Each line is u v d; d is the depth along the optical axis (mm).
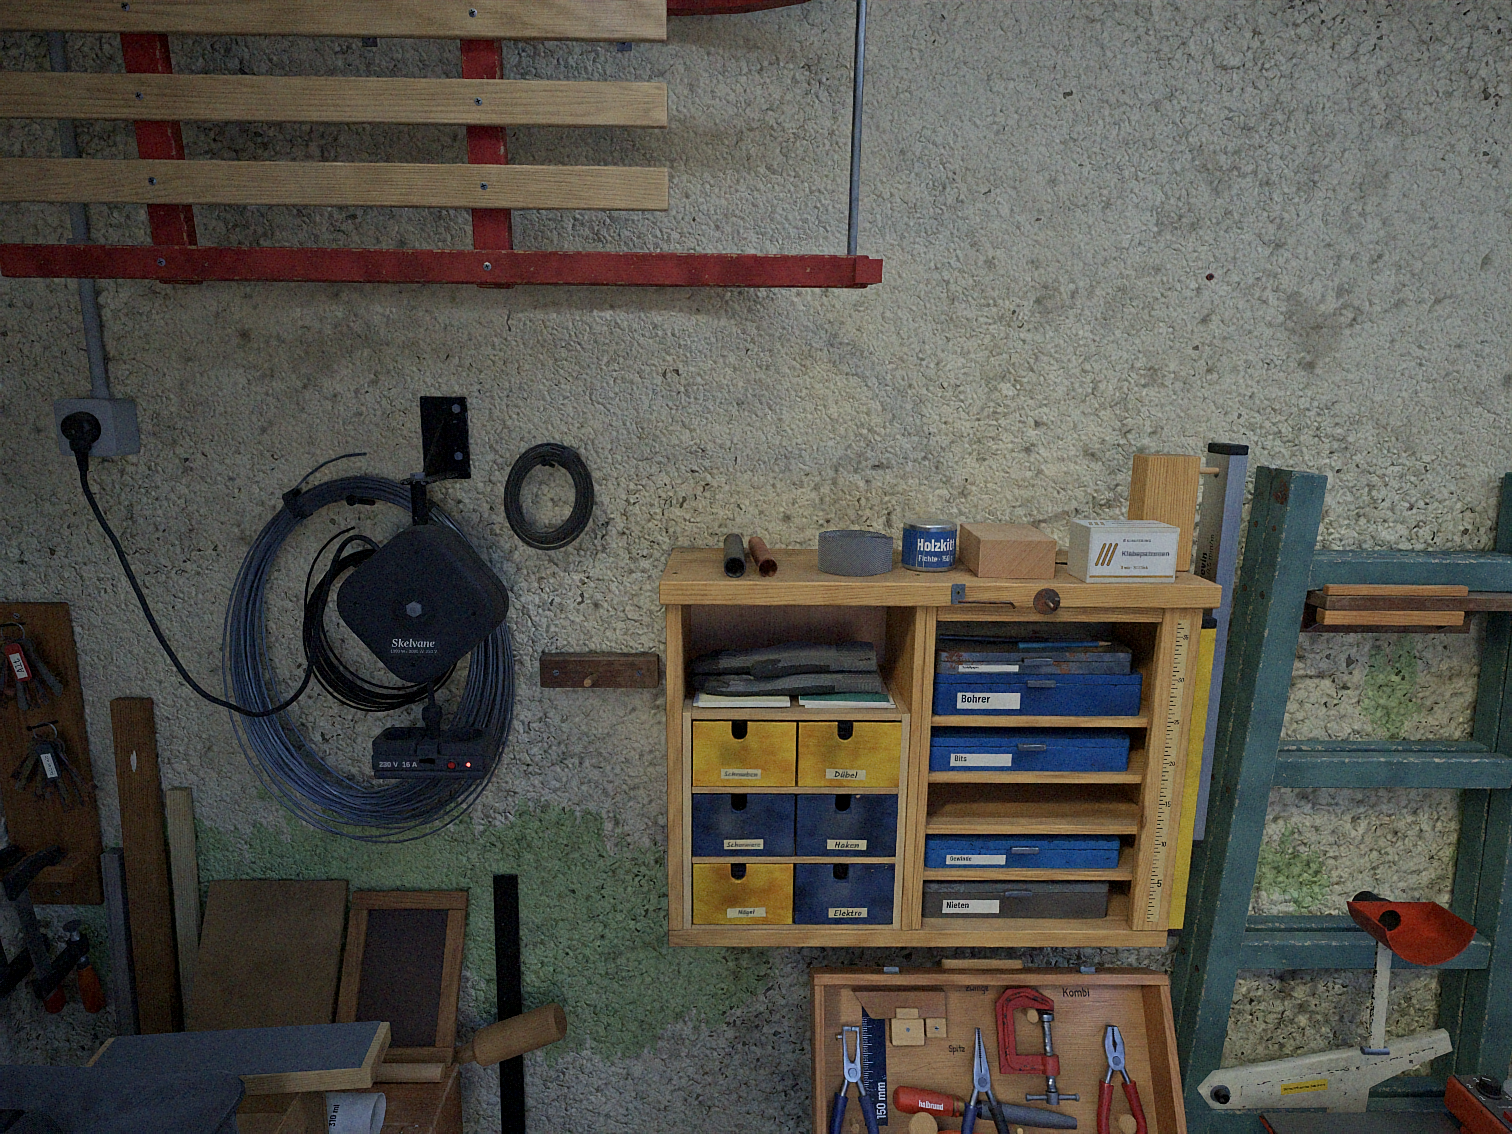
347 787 1236
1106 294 1123
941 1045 1102
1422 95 1086
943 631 1112
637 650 1204
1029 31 1065
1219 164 1098
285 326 1114
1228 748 1191
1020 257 1112
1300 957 1213
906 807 1036
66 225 1089
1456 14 1067
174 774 1227
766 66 1067
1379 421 1161
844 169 1091
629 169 868
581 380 1134
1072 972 1092
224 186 867
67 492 1151
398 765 1083
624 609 1192
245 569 1140
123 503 1155
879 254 1110
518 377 1133
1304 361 1145
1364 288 1127
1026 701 1035
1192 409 1151
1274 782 1163
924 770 1027
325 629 1191
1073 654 1029
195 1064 973
